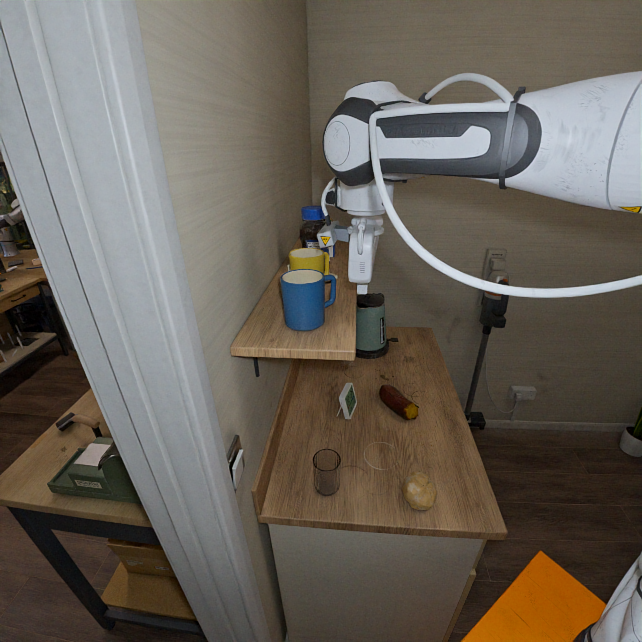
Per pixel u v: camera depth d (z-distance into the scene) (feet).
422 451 3.076
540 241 5.327
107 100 0.933
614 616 1.242
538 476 6.009
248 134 2.186
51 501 2.740
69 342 10.749
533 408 6.823
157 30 1.145
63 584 4.578
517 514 5.395
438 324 6.179
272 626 3.202
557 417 6.869
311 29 4.380
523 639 1.751
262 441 2.738
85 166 1.016
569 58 4.212
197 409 1.492
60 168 0.986
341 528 2.539
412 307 6.079
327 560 2.806
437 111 0.987
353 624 3.340
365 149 1.243
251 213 2.307
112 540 4.108
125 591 4.139
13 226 16.131
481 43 4.256
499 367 6.462
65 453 3.200
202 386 1.517
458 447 3.100
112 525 2.875
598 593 4.305
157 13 1.137
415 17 4.206
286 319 2.112
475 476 2.818
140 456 1.624
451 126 1.004
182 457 1.592
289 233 3.633
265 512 2.591
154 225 1.132
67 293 1.236
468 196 5.142
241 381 2.192
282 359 3.442
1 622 4.119
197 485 1.680
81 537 5.197
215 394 1.778
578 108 0.844
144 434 1.488
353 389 3.576
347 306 2.393
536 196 5.033
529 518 5.323
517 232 5.304
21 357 8.590
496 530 2.403
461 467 2.905
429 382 3.961
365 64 4.505
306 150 4.649
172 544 1.980
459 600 2.941
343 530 2.581
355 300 2.482
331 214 5.481
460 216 5.288
